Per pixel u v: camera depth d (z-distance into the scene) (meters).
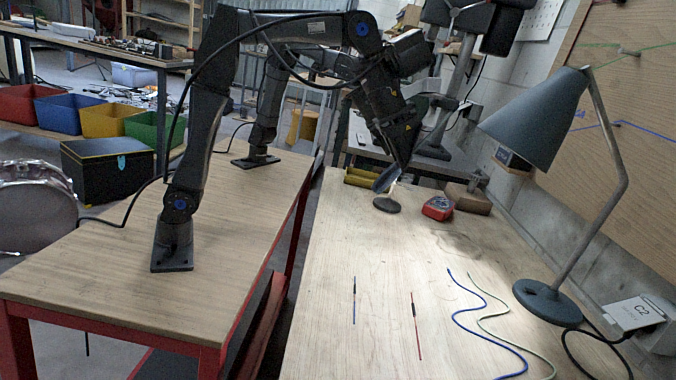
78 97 2.782
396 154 0.654
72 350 1.252
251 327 1.258
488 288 0.776
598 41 0.908
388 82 0.626
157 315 0.553
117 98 4.283
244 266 0.709
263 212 0.930
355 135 1.538
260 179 1.124
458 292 0.737
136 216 0.787
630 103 0.766
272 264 1.951
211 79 0.572
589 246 0.821
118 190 2.170
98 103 2.662
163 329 0.533
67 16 4.788
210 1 6.220
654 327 0.588
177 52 2.476
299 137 3.966
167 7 6.296
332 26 0.575
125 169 2.154
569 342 0.667
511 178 1.225
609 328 0.725
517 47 1.394
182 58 2.456
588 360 0.632
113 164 2.083
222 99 0.594
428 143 1.573
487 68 1.645
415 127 0.656
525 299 0.742
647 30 0.764
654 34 0.744
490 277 0.821
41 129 2.508
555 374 0.578
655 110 0.702
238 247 0.763
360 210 1.004
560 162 0.951
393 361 0.534
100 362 1.234
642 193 0.690
